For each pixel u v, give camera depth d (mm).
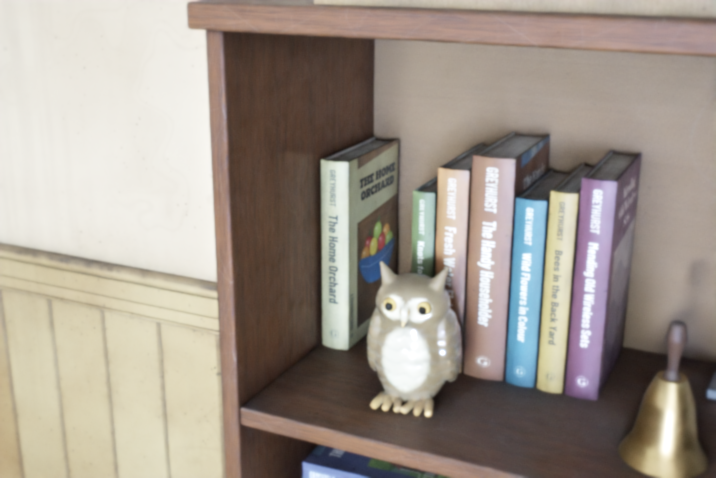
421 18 663
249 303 846
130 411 1358
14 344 1426
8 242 1387
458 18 651
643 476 746
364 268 985
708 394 868
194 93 1169
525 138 943
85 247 1322
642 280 957
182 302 1249
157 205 1245
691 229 921
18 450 1494
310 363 943
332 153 956
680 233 927
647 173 925
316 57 897
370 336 856
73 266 1312
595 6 638
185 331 1269
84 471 1438
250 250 835
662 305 955
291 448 963
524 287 866
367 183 962
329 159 938
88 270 1302
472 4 672
